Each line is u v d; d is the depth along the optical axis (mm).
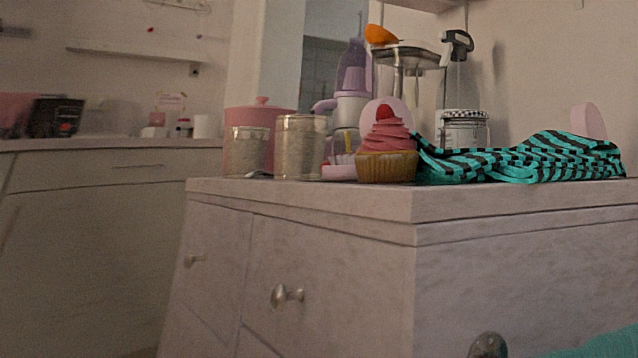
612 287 503
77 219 2011
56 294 1968
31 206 1957
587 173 510
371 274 418
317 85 3034
